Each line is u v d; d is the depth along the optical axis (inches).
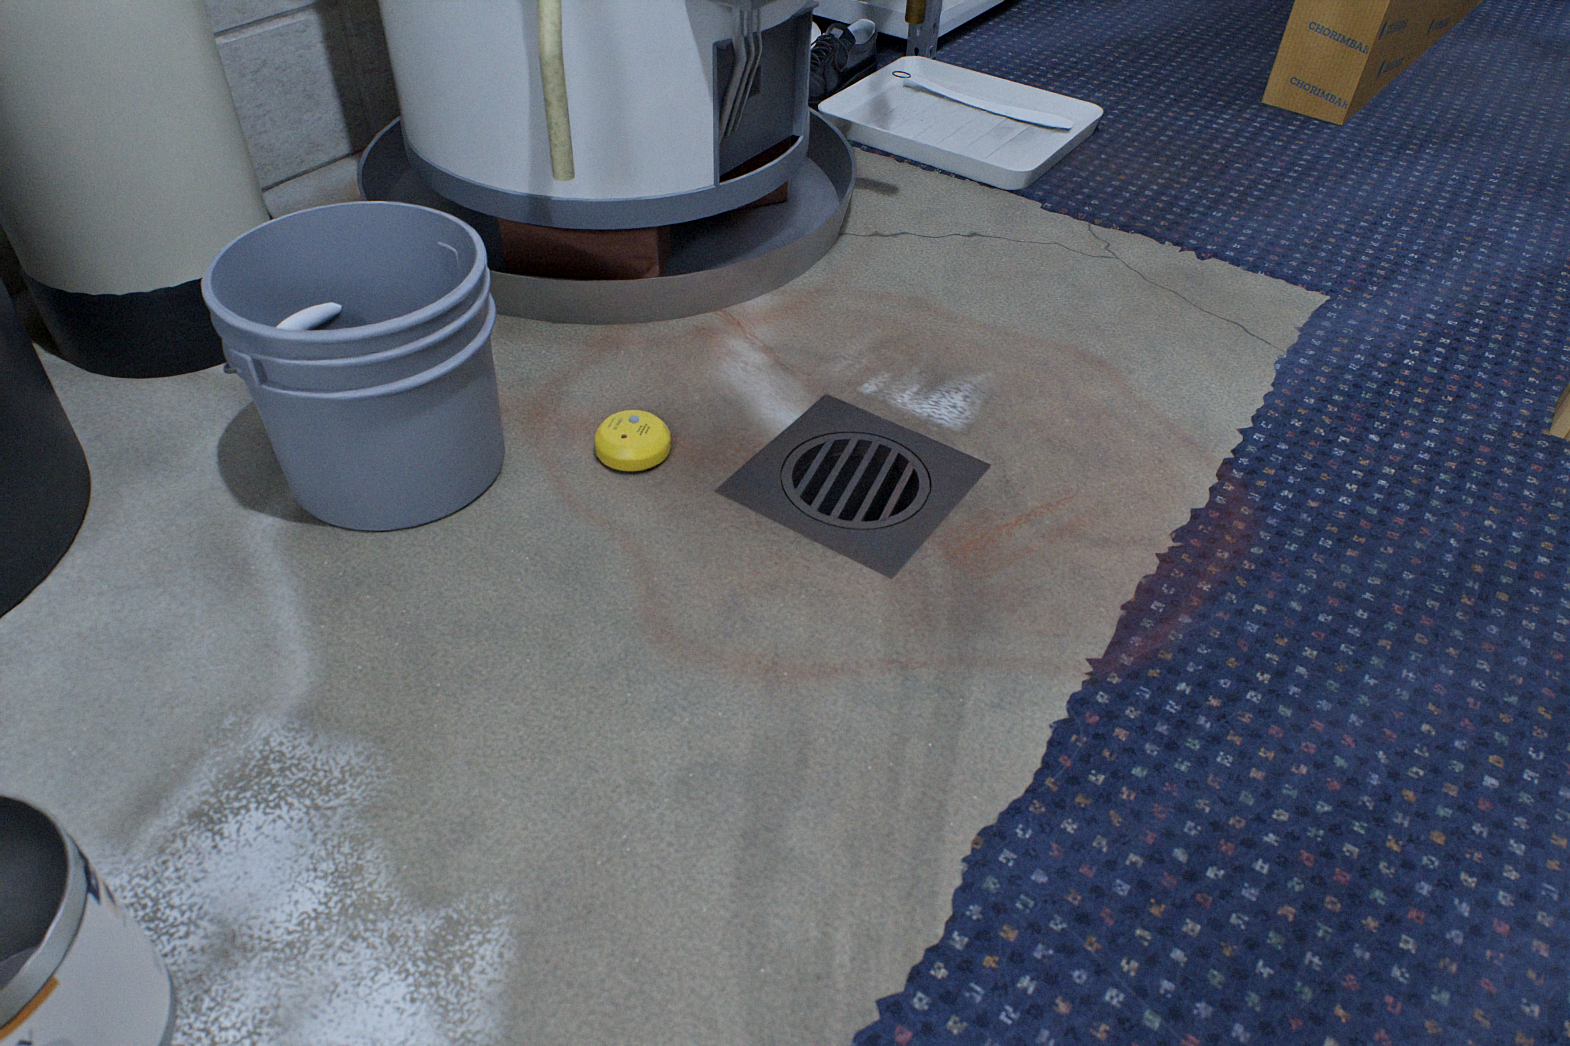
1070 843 30.84
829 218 52.83
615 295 48.41
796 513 40.87
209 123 42.05
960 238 57.06
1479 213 61.19
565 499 40.92
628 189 47.82
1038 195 60.74
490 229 55.61
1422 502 42.46
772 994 27.53
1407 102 73.02
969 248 56.31
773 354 48.52
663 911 29.05
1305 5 67.52
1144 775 32.63
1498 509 42.33
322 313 40.79
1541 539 41.13
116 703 33.31
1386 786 32.67
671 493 41.40
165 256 42.73
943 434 44.73
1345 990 28.01
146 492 40.32
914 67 72.36
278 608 36.39
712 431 44.29
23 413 35.26
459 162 48.56
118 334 43.95
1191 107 70.95
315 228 39.20
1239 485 42.80
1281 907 29.65
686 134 47.07
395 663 34.87
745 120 50.21
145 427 43.09
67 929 21.85
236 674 34.30
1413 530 41.23
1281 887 30.09
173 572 37.41
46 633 35.23
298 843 30.10
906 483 42.49
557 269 52.13
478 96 45.74
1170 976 28.11
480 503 40.58
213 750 32.21
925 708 34.36
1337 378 48.55
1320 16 67.31
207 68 41.56
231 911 28.59
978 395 46.83
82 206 40.45
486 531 39.49
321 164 60.06
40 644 34.88
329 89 58.56
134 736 32.46
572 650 35.55
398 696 33.92
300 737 32.66
